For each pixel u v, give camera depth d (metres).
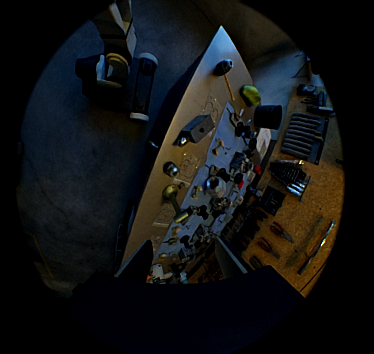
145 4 0.431
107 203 1.122
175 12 0.564
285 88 0.561
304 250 0.299
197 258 0.872
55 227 0.836
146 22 0.542
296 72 0.450
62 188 0.783
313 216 0.311
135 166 1.127
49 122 0.525
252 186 0.719
